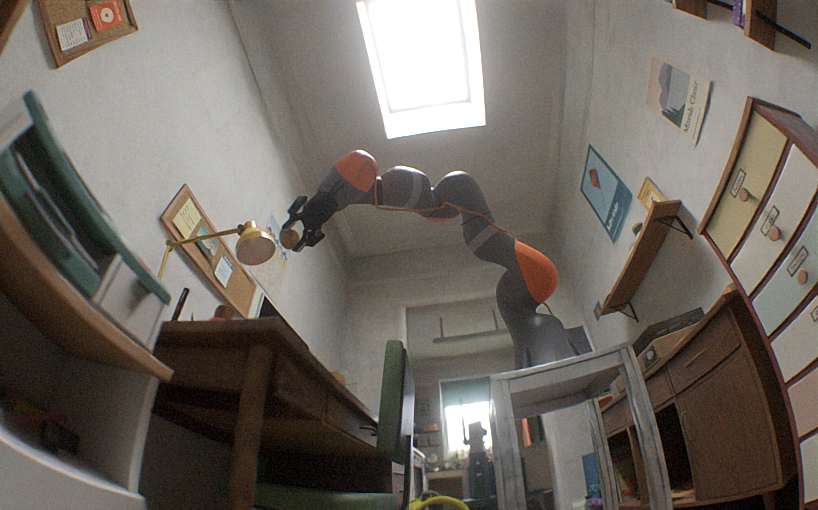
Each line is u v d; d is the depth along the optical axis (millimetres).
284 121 1977
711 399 483
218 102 1213
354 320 2739
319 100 2139
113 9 472
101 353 318
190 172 1030
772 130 264
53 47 296
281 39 1757
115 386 333
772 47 265
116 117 627
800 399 165
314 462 1087
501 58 1918
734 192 433
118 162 657
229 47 1262
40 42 246
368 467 1054
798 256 237
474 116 2457
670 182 1082
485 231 1034
